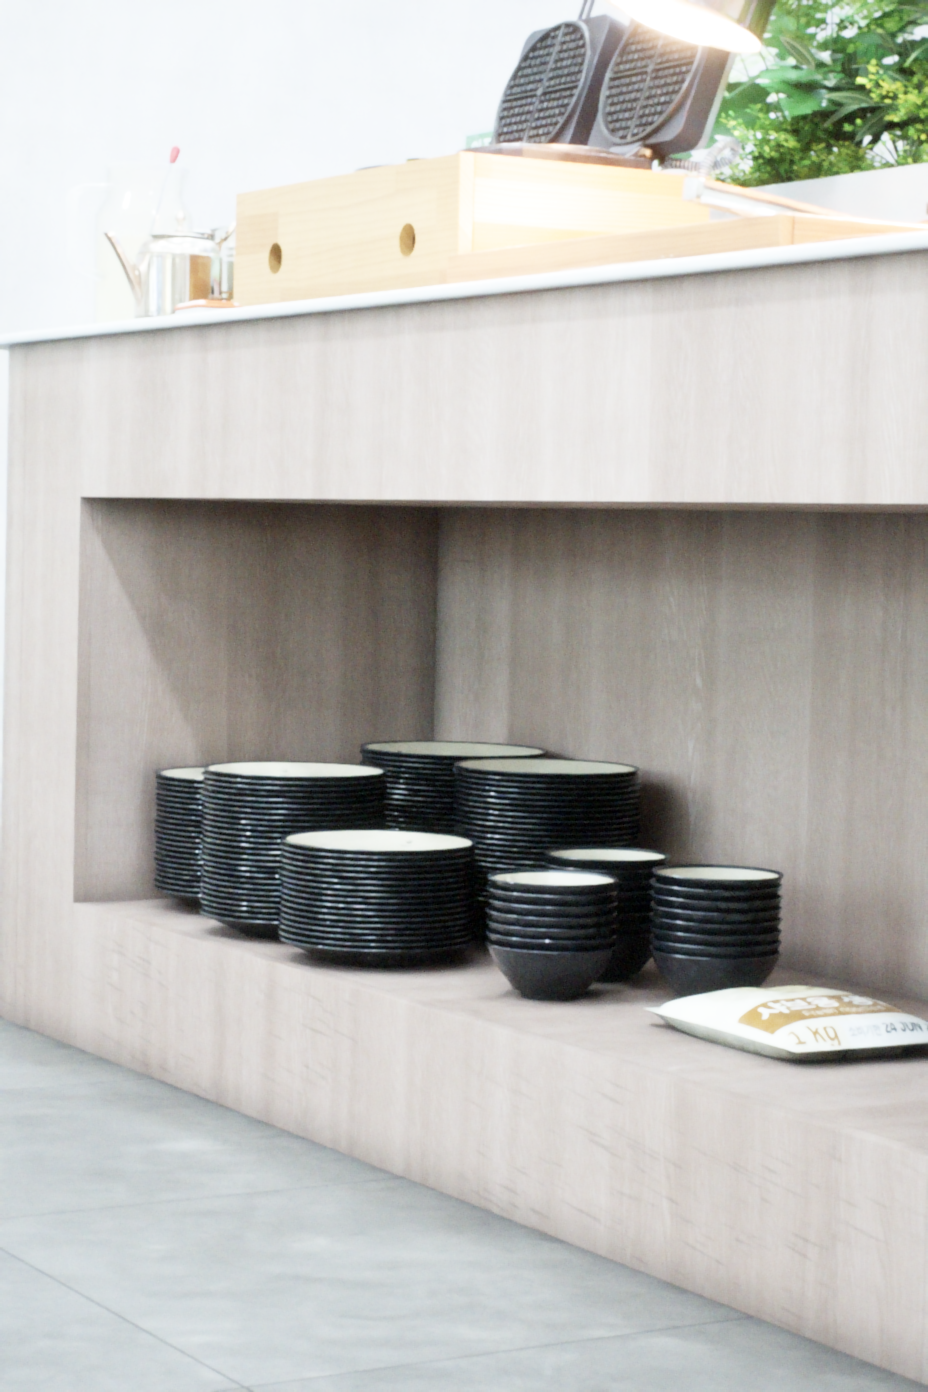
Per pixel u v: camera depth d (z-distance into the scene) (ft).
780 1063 9.073
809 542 10.958
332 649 13.005
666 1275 8.775
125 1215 9.446
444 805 11.941
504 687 12.776
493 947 10.146
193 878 12.088
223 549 12.709
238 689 12.784
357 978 10.565
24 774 12.881
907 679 10.485
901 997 10.446
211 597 12.693
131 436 11.923
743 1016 9.277
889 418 7.873
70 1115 11.009
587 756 12.229
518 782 11.247
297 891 10.878
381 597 13.113
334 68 18.623
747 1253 8.433
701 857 11.550
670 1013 9.576
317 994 10.614
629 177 10.856
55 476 12.574
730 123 12.296
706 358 8.574
